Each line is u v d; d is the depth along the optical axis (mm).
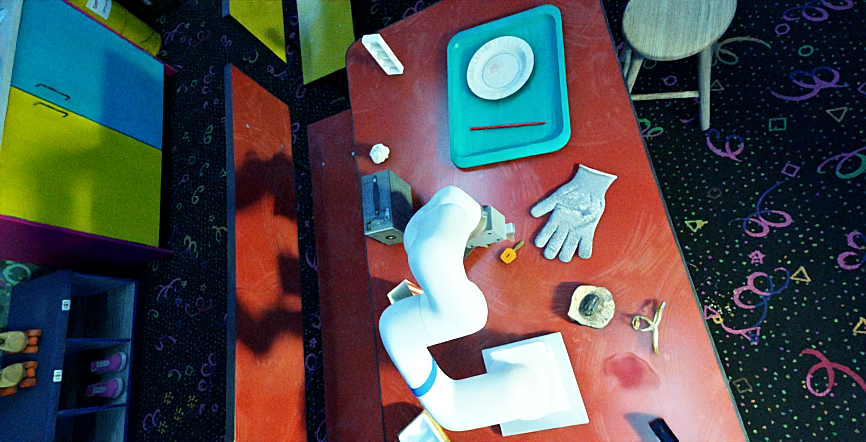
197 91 2853
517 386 700
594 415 905
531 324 992
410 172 1212
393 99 1292
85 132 2314
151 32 3056
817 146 1491
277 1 1790
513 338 1001
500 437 966
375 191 1081
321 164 1727
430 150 1202
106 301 2594
